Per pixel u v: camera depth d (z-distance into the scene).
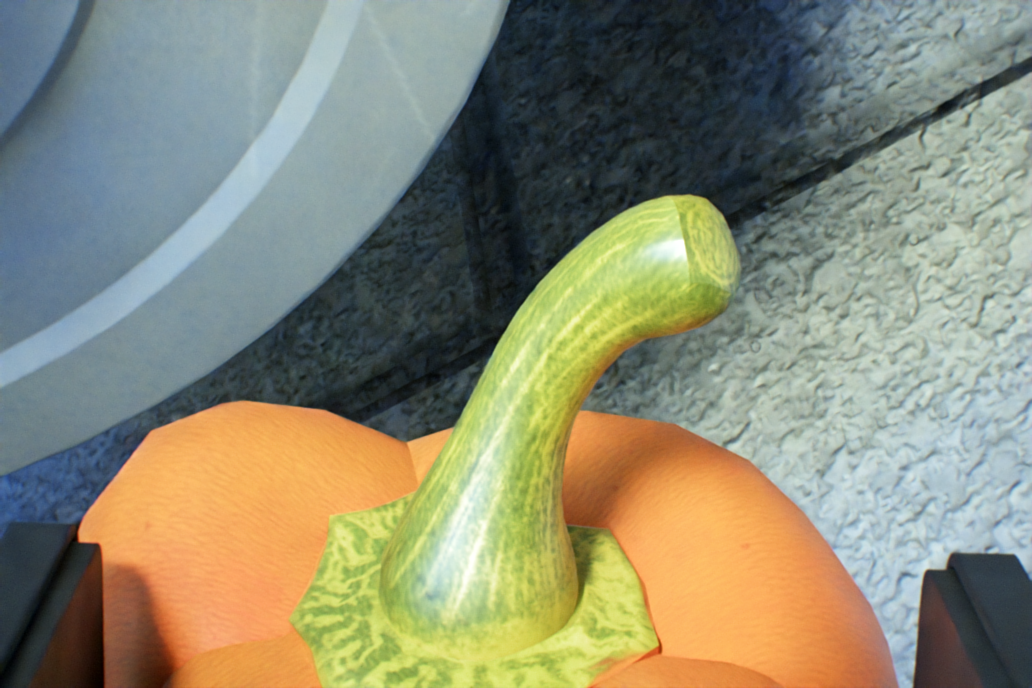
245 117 0.328
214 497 0.222
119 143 0.329
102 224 0.339
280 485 0.225
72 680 0.199
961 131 0.453
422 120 0.329
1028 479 0.411
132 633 0.219
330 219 0.340
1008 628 0.194
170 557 0.220
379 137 0.330
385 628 0.211
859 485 0.429
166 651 0.217
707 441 0.237
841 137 0.468
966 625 0.198
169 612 0.218
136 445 0.531
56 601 0.197
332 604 0.215
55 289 0.347
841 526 0.427
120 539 0.223
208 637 0.216
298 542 0.221
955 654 0.197
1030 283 0.430
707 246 0.198
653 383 0.464
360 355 0.508
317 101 0.325
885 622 0.413
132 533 0.223
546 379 0.206
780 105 0.480
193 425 0.229
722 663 0.207
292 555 0.220
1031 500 0.409
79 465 0.538
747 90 0.486
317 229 0.341
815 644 0.211
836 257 0.455
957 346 0.432
